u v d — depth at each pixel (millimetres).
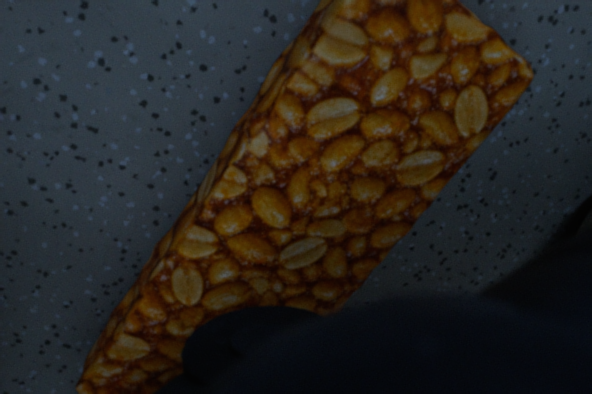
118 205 133
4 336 147
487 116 123
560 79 138
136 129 124
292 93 112
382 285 163
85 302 146
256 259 131
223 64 120
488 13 126
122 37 113
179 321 137
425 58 113
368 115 117
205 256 128
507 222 159
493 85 120
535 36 131
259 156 117
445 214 153
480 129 125
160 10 112
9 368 152
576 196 159
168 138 127
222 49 118
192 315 136
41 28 110
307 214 128
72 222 133
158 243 136
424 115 120
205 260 129
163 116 124
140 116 123
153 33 114
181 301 134
